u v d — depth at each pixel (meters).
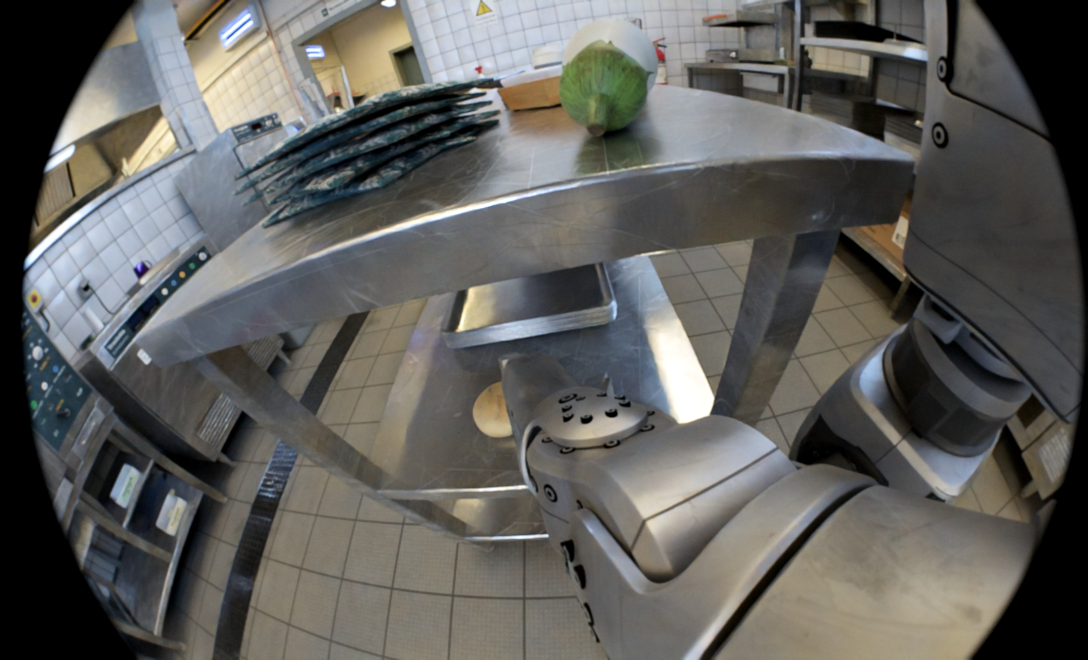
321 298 0.145
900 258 0.930
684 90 0.316
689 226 0.127
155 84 0.909
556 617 0.614
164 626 0.452
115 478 0.602
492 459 0.422
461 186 0.142
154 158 2.153
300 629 0.593
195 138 1.310
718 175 0.112
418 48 2.162
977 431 0.079
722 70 2.330
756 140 0.123
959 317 0.072
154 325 0.160
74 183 0.813
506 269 0.140
